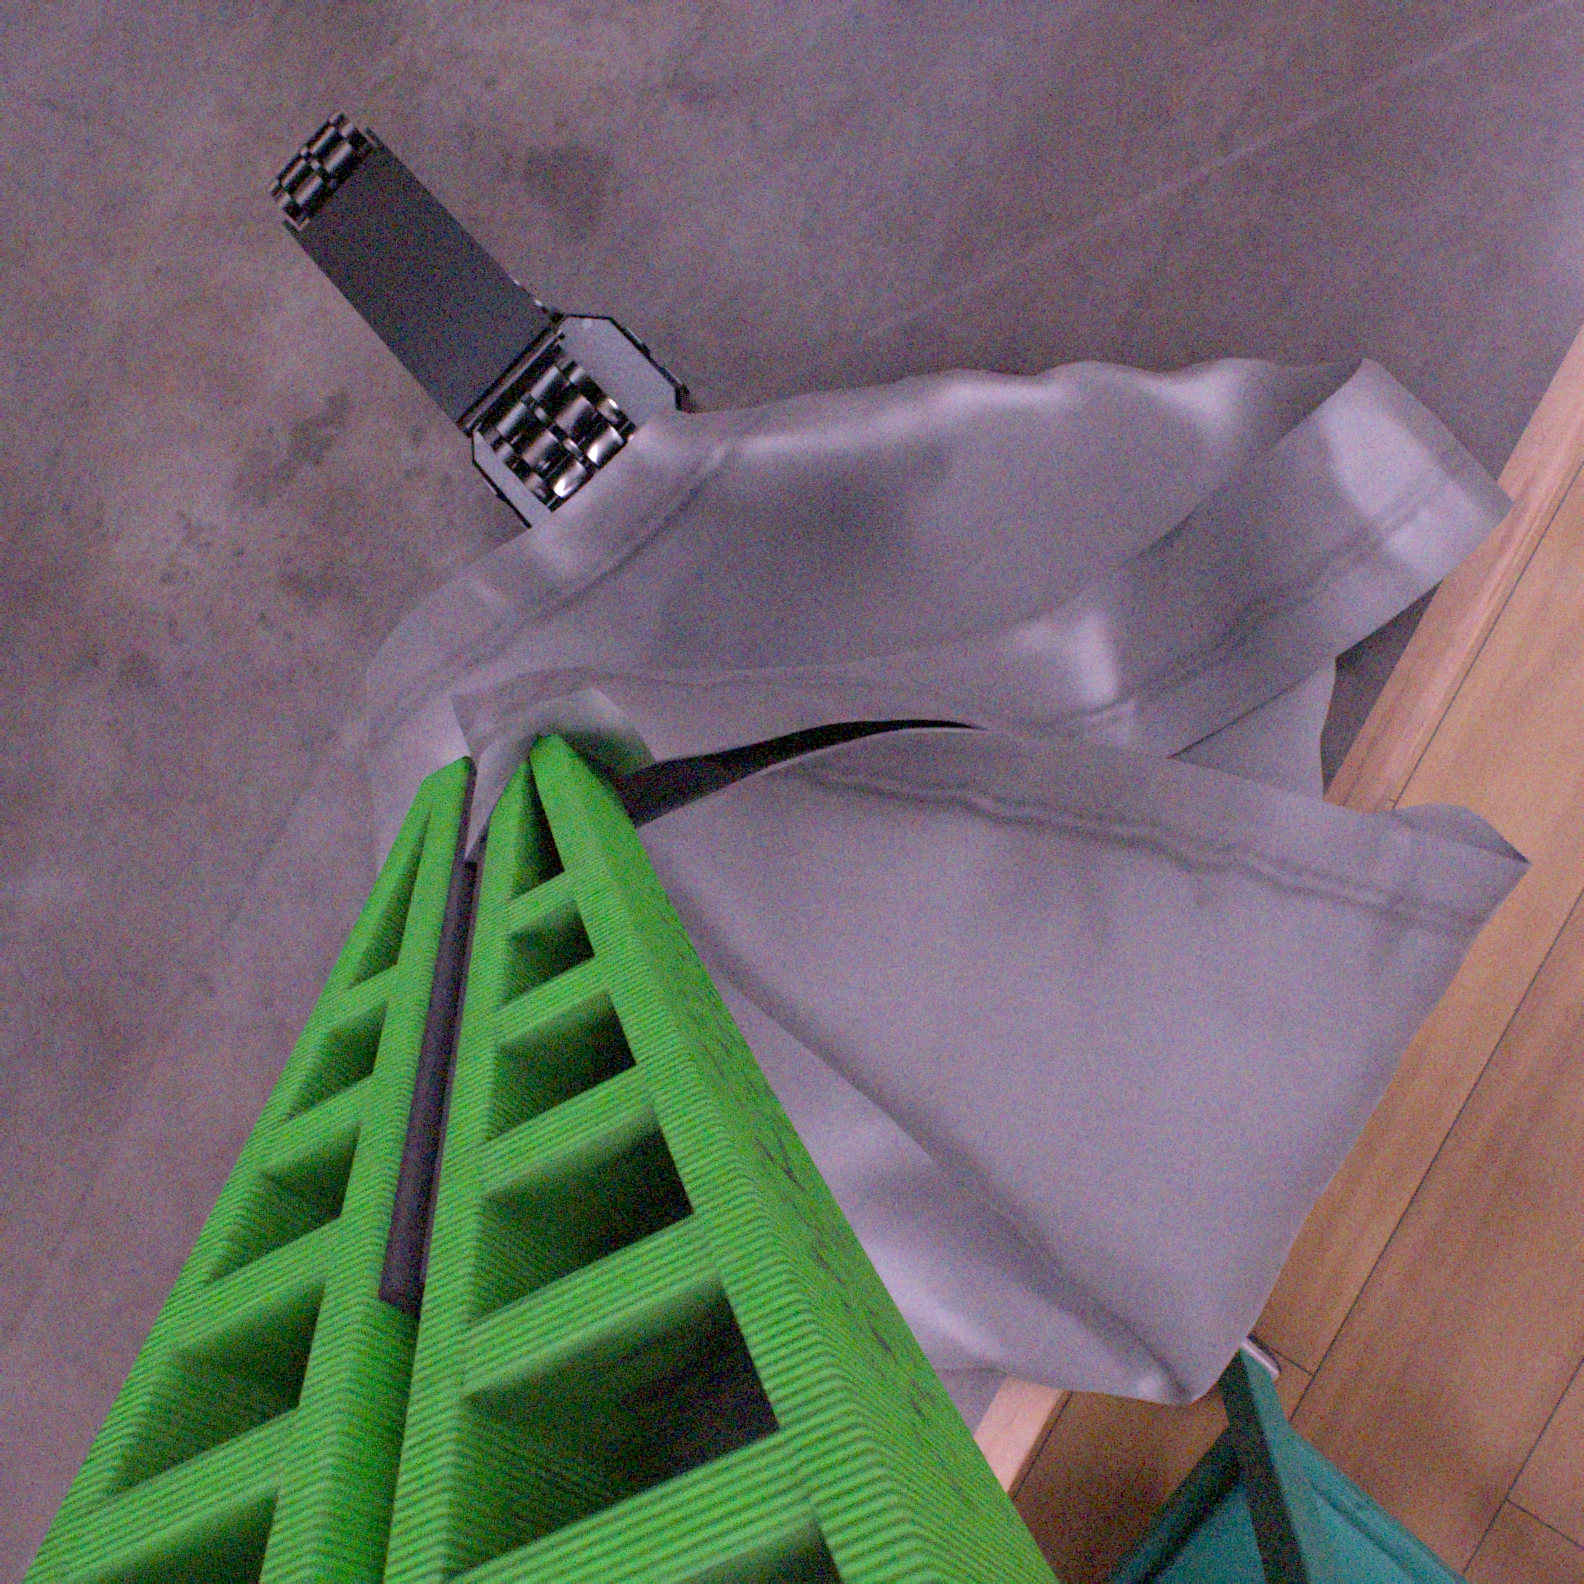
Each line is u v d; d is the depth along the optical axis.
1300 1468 0.665
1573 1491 0.833
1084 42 0.172
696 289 0.185
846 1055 0.120
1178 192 0.164
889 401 0.153
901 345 0.173
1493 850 0.148
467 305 0.136
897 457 0.153
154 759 0.204
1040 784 0.117
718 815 0.104
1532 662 0.913
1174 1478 0.908
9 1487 0.192
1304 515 0.138
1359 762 0.150
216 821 0.198
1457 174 0.154
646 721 0.074
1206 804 0.128
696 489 0.137
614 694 0.075
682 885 0.106
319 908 0.190
